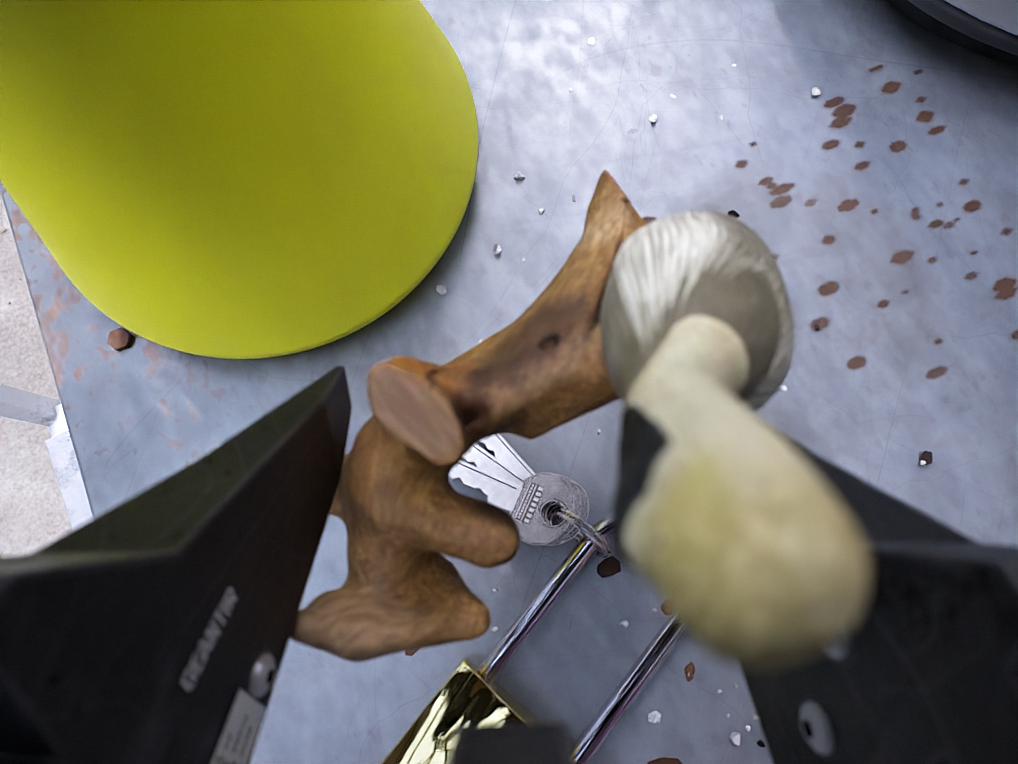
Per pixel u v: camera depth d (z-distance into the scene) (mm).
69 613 58
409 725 193
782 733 91
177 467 211
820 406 210
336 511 128
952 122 229
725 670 194
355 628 109
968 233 221
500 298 220
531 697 193
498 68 239
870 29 238
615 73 237
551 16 243
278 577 99
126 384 217
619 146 231
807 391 211
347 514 123
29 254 228
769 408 210
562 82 237
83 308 223
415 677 195
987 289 216
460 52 241
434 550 119
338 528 205
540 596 190
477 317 219
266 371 217
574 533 196
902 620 65
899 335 214
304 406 108
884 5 240
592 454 208
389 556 119
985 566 54
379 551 118
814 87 234
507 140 232
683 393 53
